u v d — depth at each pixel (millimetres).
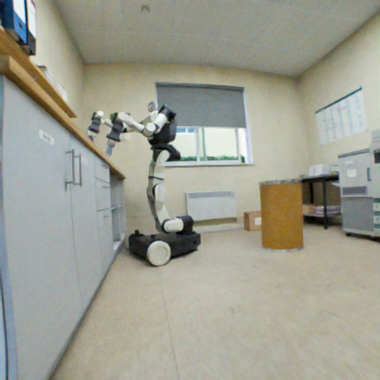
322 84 2908
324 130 3000
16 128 409
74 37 2221
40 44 1524
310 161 3393
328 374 500
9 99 383
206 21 2168
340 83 2593
